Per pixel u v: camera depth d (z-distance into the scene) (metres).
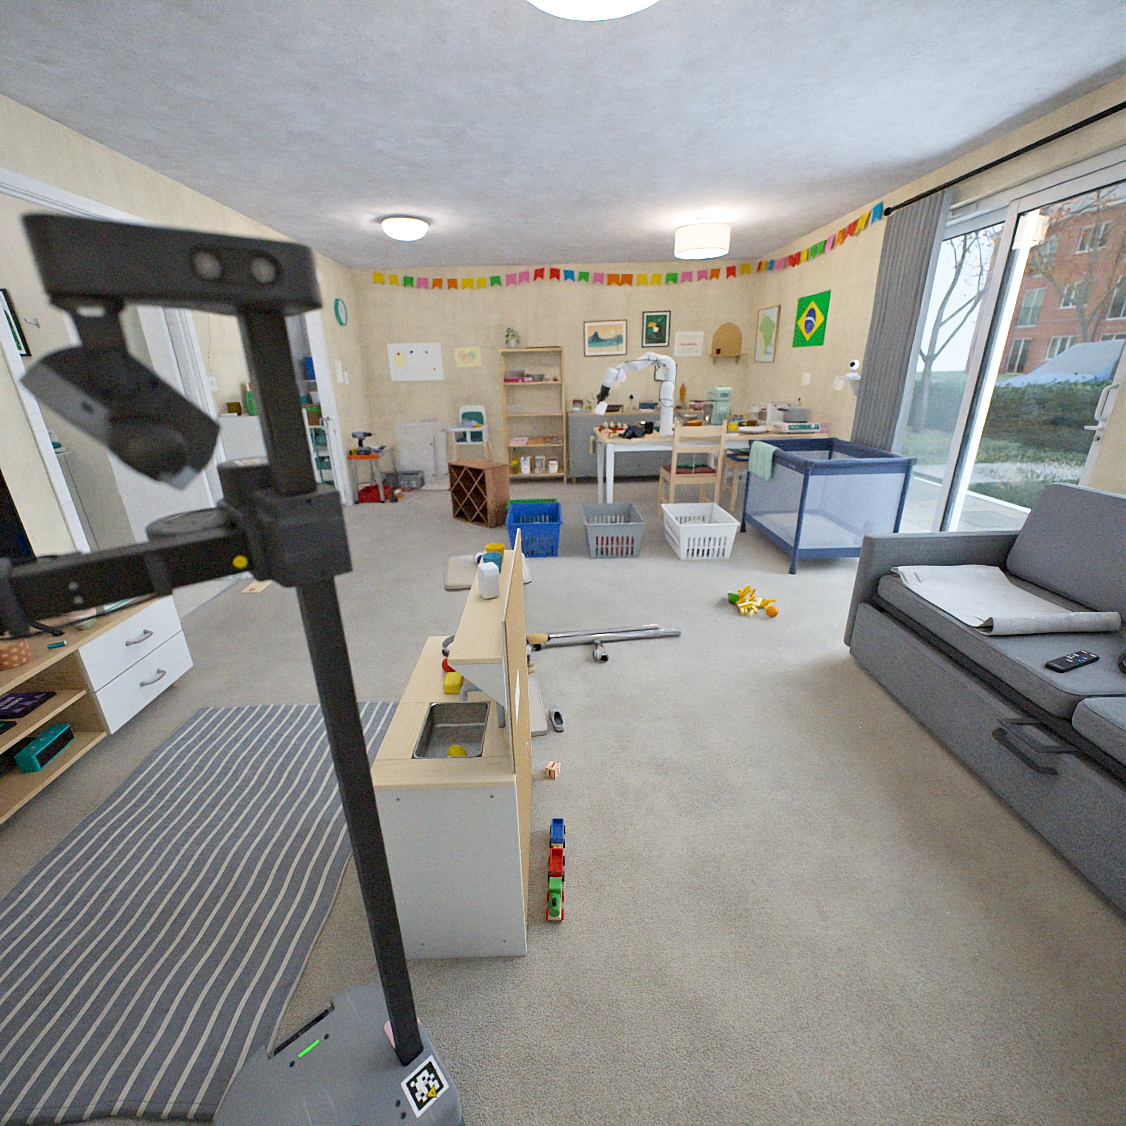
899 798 1.661
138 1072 1.045
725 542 3.789
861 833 1.542
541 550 3.807
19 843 1.579
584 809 1.649
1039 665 1.569
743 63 1.937
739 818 1.603
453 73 1.955
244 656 2.590
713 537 3.632
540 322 5.883
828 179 3.214
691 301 5.834
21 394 2.051
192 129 2.350
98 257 0.368
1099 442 2.286
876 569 2.267
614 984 1.182
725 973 1.198
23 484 2.062
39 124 2.170
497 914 1.191
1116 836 1.267
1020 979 1.172
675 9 1.632
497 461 6.426
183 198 3.032
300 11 1.598
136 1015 1.141
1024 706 1.579
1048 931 1.268
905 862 1.450
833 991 1.159
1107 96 2.153
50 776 1.717
